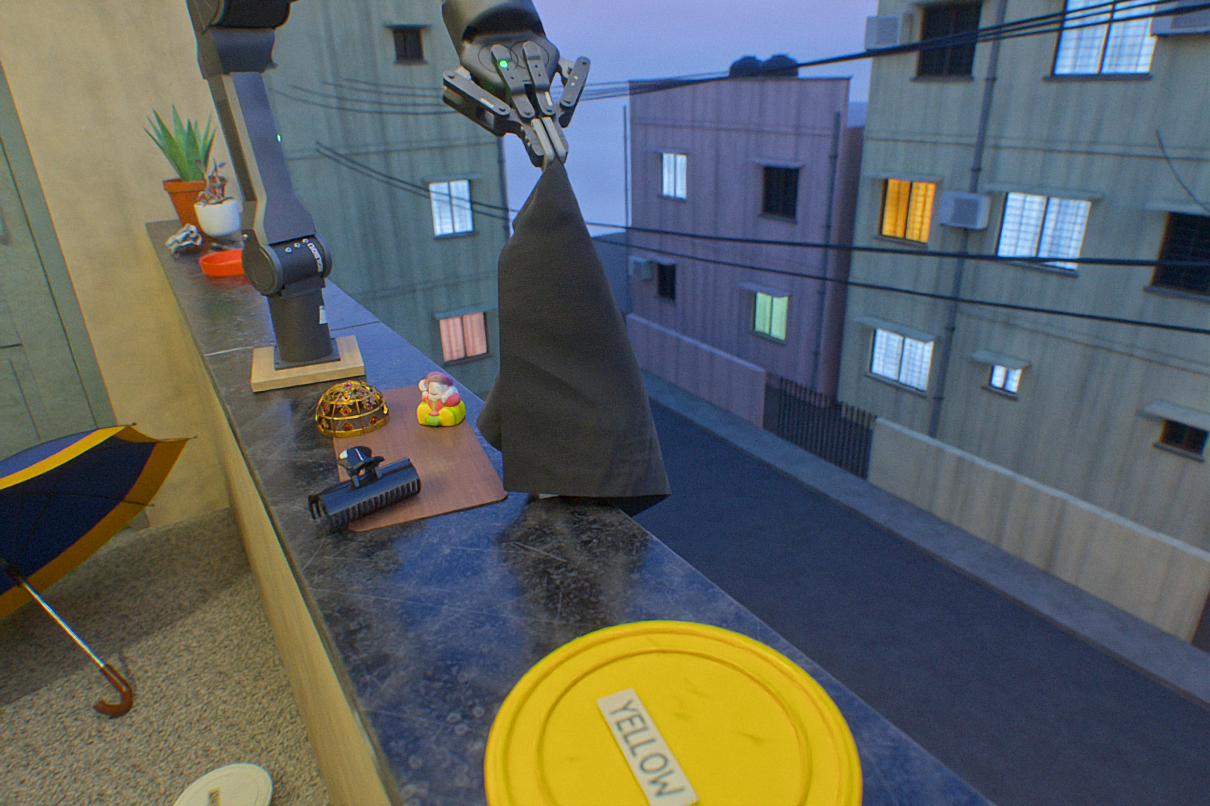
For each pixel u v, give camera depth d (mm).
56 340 2041
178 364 2195
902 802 375
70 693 1682
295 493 674
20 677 1733
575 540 594
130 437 1666
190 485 2323
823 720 362
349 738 756
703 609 513
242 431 797
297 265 894
